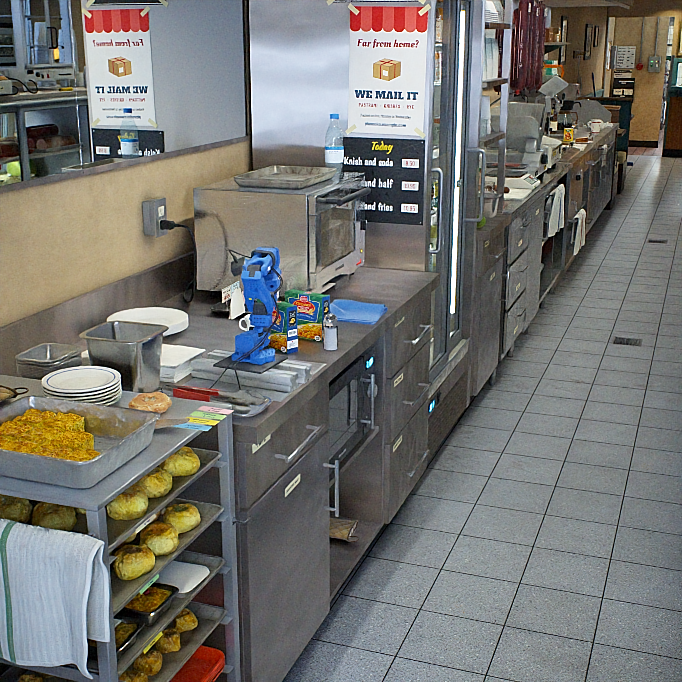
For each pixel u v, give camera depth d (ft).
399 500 11.590
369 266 12.256
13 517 6.121
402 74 11.471
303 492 8.538
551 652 9.667
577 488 13.201
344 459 10.010
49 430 6.229
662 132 63.939
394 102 11.591
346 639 9.875
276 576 8.136
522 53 15.613
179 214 10.935
